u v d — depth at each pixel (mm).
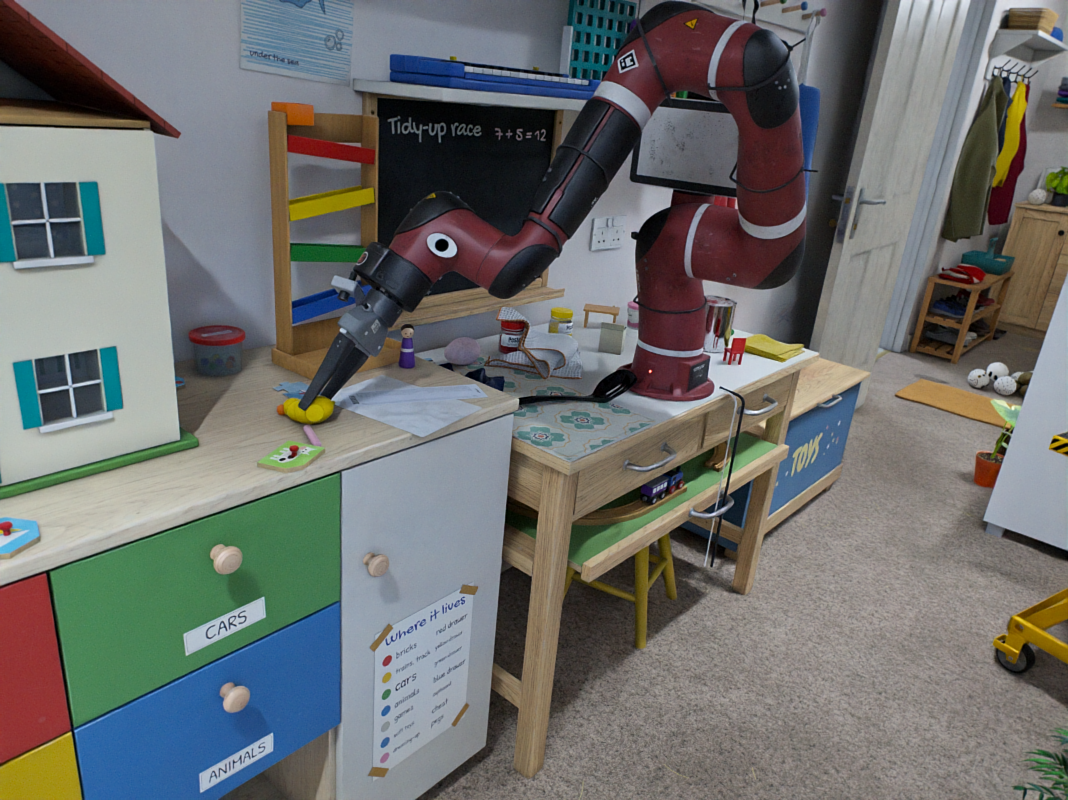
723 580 2284
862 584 2332
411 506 1176
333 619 1125
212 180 1278
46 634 817
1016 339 5284
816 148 2965
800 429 2439
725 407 1727
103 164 848
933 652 2063
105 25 1101
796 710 1816
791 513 2602
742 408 1637
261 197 1350
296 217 1246
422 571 1242
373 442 1088
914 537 2626
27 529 810
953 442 3452
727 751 1681
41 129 796
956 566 2478
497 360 1649
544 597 1412
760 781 1615
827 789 1612
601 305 2032
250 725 1068
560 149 1131
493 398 1280
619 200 2128
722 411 1722
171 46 1172
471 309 1718
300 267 1449
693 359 1589
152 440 984
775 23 2426
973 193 4441
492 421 1259
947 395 4029
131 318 919
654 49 1097
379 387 1279
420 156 1566
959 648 2089
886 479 3032
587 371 1692
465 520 1285
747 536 2169
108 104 910
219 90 1243
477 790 1531
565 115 1863
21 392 854
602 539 1519
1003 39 4176
